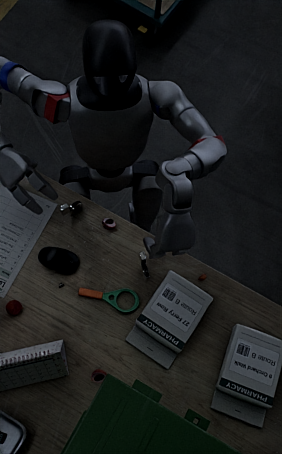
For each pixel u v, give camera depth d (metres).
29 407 1.196
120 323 1.275
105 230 1.360
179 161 1.090
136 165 1.613
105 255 1.336
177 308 1.254
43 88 1.206
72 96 1.214
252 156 2.471
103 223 1.336
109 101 1.202
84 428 0.984
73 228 1.357
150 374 1.236
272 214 2.368
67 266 1.295
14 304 1.252
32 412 1.193
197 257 2.274
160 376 1.236
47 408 1.197
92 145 1.300
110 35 1.038
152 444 0.980
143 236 1.360
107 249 1.342
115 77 1.165
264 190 2.410
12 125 2.458
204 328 1.282
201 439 0.988
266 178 2.433
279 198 2.399
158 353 1.246
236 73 2.637
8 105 2.496
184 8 2.768
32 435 1.176
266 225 2.347
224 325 1.288
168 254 1.346
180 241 1.088
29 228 1.349
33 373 1.147
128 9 2.535
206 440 0.988
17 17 2.684
